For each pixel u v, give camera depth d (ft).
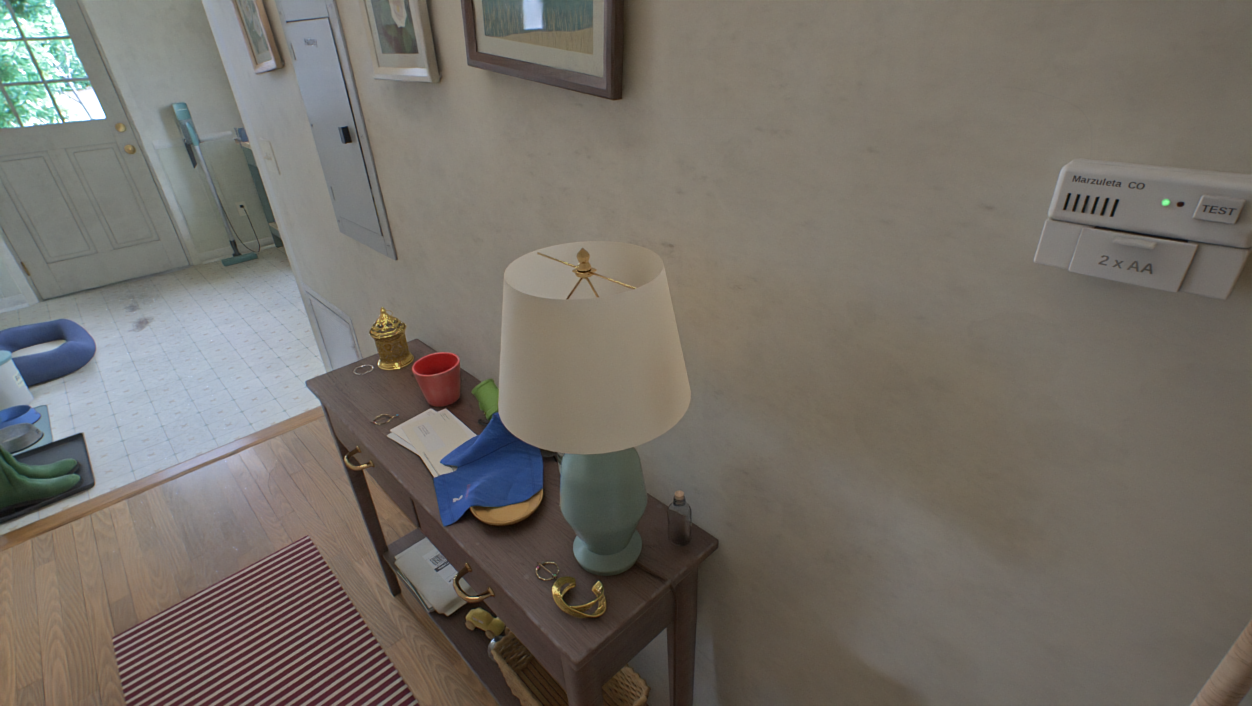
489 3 2.977
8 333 11.251
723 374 2.821
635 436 2.410
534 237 3.567
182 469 8.201
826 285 2.241
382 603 6.155
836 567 2.742
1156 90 1.402
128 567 6.725
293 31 5.048
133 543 7.047
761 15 2.036
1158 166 1.429
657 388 2.420
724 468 3.068
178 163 14.861
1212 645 1.741
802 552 2.872
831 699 3.122
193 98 14.664
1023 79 1.576
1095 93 1.482
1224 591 1.670
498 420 3.742
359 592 6.289
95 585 6.522
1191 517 1.662
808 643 3.091
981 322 1.881
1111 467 1.761
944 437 2.116
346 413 4.551
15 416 9.526
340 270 6.699
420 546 5.860
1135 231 1.435
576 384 2.298
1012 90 1.602
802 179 2.153
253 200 16.238
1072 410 1.782
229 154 15.527
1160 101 1.403
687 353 2.952
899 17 1.734
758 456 2.852
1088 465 1.805
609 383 2.307
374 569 6.553
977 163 1.726
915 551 2.387
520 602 2.990
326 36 4.598
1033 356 1.806
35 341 11.507
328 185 5.865
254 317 12.655
